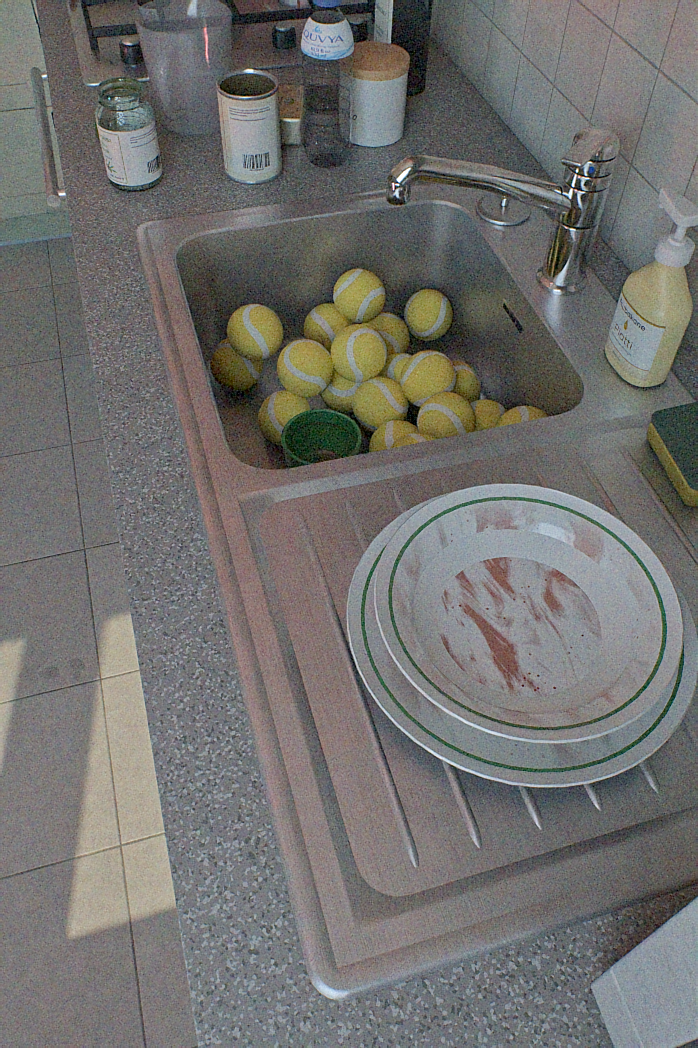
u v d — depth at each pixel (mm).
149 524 721
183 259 996
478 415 971
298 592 685
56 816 1466
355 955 512
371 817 571
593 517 684
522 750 585
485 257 1016
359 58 1082
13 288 2409
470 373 1020
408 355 1032
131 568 691
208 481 749
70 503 1912
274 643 647
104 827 1456
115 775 1515
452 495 691
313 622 668
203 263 1024
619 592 661
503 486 699
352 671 638
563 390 892
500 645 641
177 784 578
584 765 576
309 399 1071
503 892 537
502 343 1010
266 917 526
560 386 897
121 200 1041
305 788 576
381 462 770
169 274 943
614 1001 459
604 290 941
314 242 1049
